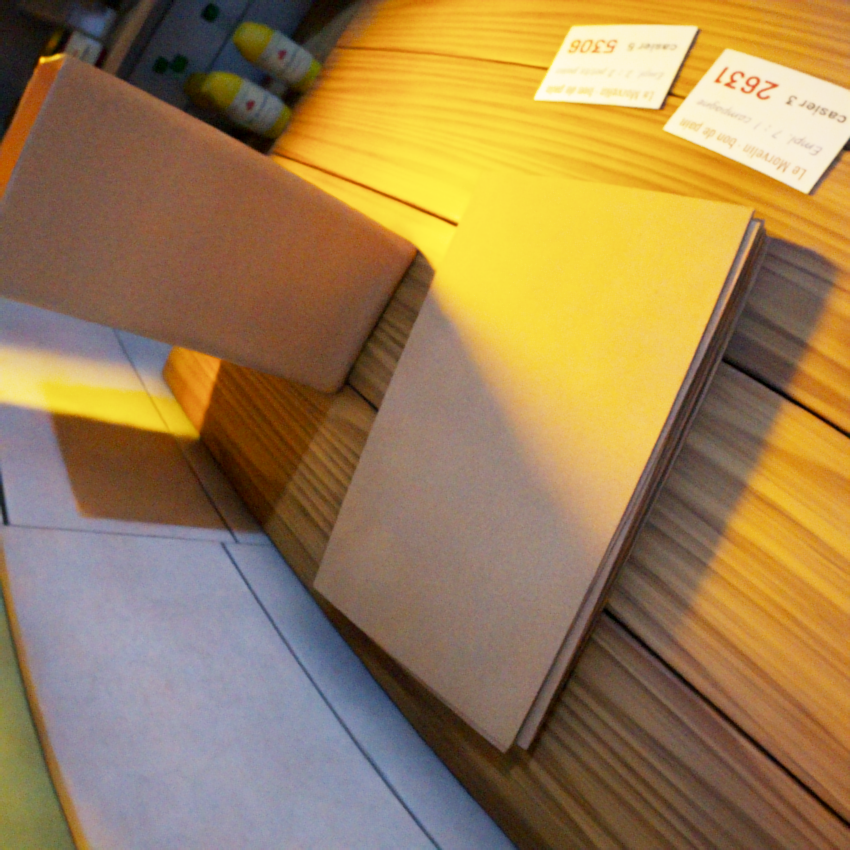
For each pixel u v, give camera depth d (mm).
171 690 287
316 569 438
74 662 259
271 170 301
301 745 310
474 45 406
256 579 423
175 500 445
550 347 310
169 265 297
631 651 298
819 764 240
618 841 289
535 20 373
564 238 311
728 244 259
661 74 309
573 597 290
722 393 283
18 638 247
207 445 550
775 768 251
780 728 252
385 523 365
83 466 403
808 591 252
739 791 259
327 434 445
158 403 577
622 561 303
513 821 325
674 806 275
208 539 429
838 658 242
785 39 268
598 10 342
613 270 293
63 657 257
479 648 318
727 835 259
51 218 236
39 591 281
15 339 497
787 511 261
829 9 252
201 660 320
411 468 357
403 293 414
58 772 206
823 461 253
